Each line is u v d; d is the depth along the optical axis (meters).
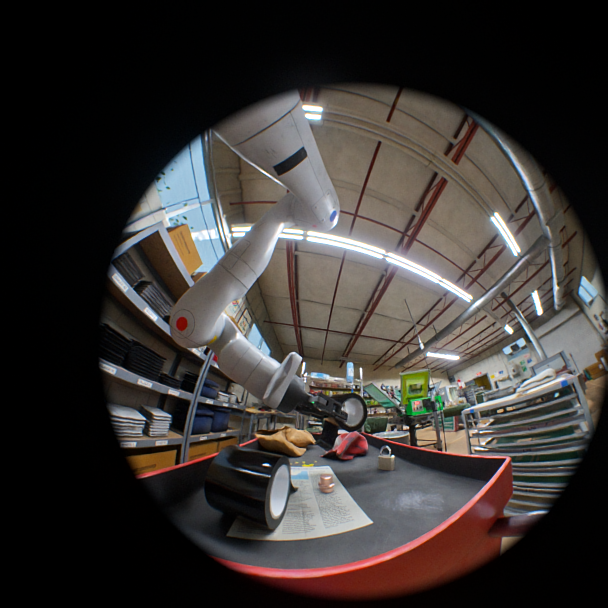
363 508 0.107
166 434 0.329
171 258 0.361
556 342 1.935
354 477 0.207
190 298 0.093
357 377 6.092
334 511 0.100
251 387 0.159
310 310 3.271
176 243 0.349
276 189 1.010
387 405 2.710
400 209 1.375
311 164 0.081
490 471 0.090
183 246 0.418
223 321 0.161
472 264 1.944
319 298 2.924
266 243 0.154
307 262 2.157
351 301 3.044
